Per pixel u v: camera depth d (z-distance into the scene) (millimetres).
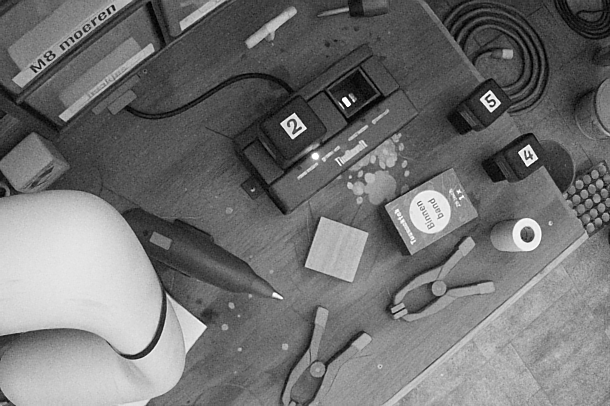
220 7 389
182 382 764
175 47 699
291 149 608
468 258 810
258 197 748
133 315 338
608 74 1750
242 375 777
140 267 336
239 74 719
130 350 370
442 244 801
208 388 771
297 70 732
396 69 754
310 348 768
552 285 1813
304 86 663
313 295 779
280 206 719
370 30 740
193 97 713
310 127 608
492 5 1650
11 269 272
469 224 804
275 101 733
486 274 819
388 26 744
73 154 696
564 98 1734
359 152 686
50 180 679
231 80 712
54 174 672
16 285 275
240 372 776
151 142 712
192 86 711
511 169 716
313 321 766
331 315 787
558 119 1740
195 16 371
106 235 296
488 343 1801
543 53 1701
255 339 773
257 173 680
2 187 652
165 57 699
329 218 768
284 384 789
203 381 769
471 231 806
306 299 778
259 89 727
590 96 1650
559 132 1747
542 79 1696
